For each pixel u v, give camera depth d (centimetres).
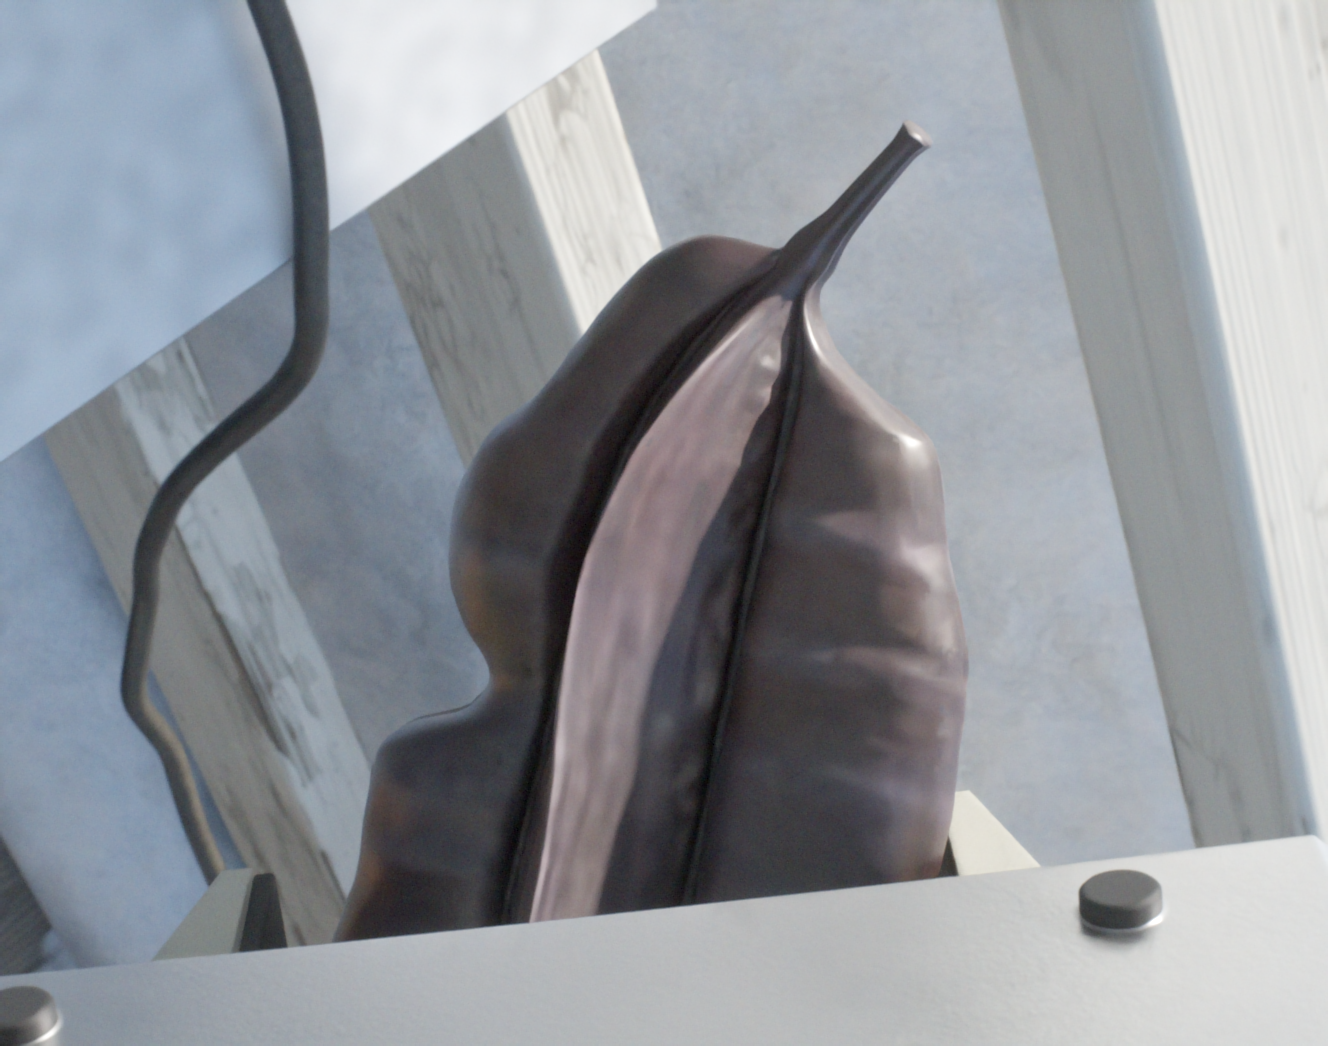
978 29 114.9
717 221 121.0
